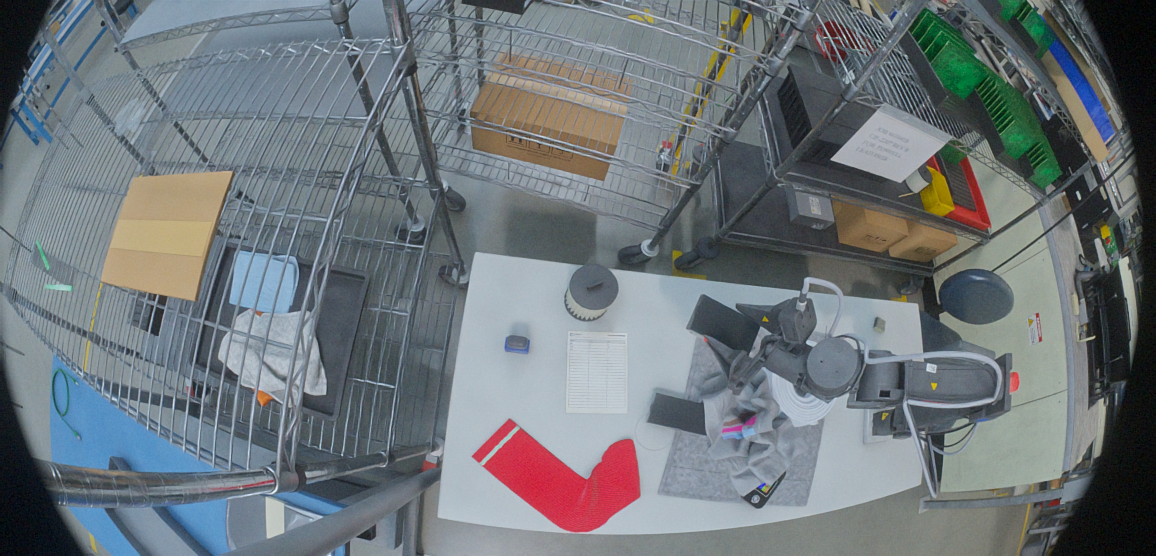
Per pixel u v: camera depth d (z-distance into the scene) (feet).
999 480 2.755
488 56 6.586
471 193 5.517
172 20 1.933
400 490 1.673
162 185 1.281
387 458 2.167
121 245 1.137
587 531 2.008
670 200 5.807
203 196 1.290
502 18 7.056
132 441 1.391
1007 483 2.569
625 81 4.333
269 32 3.401
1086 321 2.197
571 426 2.265
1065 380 2.135
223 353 2.160
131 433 1.411
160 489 0.455
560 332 2.477
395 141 5.729
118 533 1.007
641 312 2.577
